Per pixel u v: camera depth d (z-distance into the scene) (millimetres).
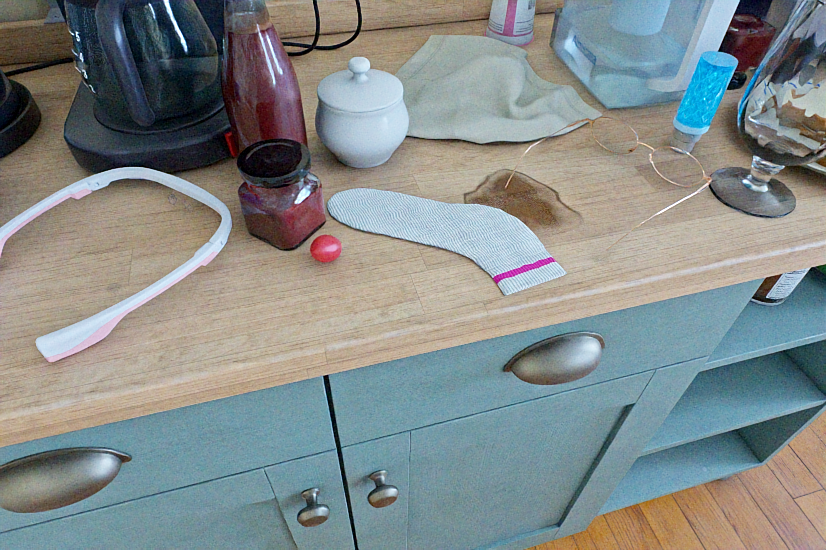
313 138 551
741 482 1185
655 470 1080
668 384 629
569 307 415
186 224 456
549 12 794
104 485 416
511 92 572
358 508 637
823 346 913
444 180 505
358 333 378
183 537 582
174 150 481
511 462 689
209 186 493
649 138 561
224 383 365
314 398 447
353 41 717
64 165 512
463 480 688
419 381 473
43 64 647
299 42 712
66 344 352
